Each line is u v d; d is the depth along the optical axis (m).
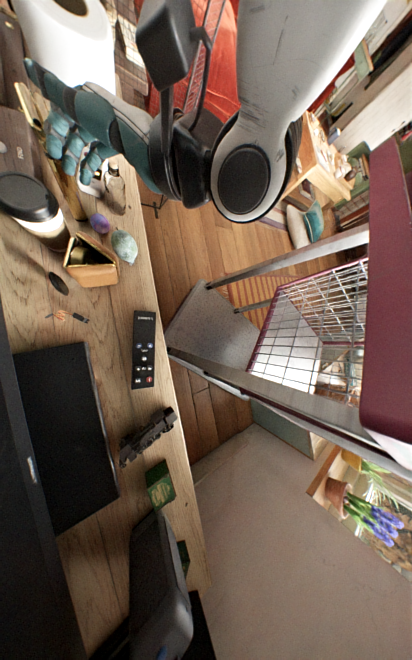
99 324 0.279
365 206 2.501
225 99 0.818
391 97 2.509
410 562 1.787
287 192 1.501
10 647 0.109
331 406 0.191
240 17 0.058
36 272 0.238
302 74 0.063
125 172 0.324
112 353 0.286
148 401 0.312
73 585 0.225
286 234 1.676
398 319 0.098
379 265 0.128
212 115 0.114
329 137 1.372
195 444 0.901
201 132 0.103
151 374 0.298
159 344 0.334
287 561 0.459
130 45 0.442
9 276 0.221
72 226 0.268
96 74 0.243
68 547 0.227
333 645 0.320
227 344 0.896
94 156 0.178
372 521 0.551
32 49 0.219
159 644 0.157
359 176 2.222
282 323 0.586
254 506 0.627
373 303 0.116
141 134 0.117
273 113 0.076
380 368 0.092
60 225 0.203
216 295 0.884
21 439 0.168
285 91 0.069
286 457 0.824
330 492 0.647
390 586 0.376
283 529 0.537
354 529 0.609
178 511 0.322
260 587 0.420
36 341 0.232
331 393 0.749
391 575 0.392
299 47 0.058
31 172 0.217
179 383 0.882
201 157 0.107
